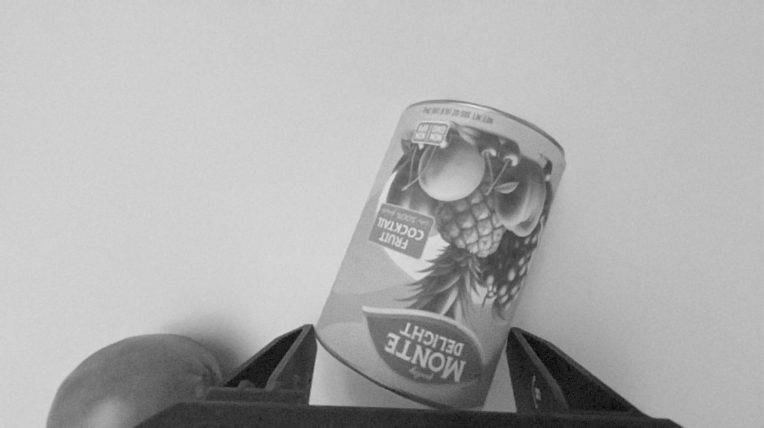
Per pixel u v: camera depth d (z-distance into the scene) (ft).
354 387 0.597
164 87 0.721
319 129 0.673
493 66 0.656
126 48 0.745
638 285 0.575
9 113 0.751
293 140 0.675
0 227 0.712
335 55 0.692
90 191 0.703
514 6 0.669
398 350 0.362
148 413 0.443
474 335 0.373
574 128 0.623
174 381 0.474
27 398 0.653
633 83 0.624
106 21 0.760
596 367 0.564
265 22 0.719
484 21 0.671
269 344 0.411
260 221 0.658
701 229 0.578
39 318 0.674
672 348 0.556
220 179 0.678
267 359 0.408
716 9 0.628
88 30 0.762
